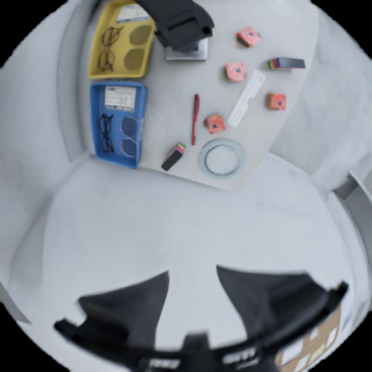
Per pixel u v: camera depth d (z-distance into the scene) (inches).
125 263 9.47
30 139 5.71
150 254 10.86
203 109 10.90
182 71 8.53
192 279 10.02
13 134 3.22
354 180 41.75
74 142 12.60
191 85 9.41
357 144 27.31
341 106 21.67
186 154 14.58
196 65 8.03
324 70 15.84
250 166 14.46
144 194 15.91
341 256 14.47
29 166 6.45
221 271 3.36
